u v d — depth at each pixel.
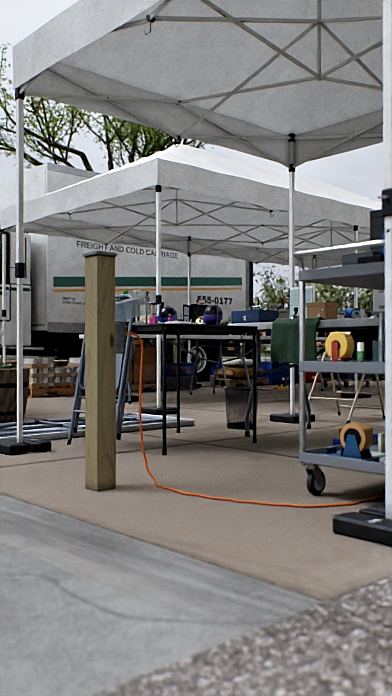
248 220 10.385
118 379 3.891
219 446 4.034
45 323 10.122
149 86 4.501
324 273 2.567
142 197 8.952
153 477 2.886
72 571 1.759
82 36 3.346
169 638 1.349
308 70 3.724
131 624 1.418
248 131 5.177
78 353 11.822
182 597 1.573
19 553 1.915
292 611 1.488
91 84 4.239
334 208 7.858
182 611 1.488
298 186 8.895
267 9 4.257
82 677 1.189
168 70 4.416
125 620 1.439
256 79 4.773
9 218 8.191
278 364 11.176
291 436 4.494
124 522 2.258
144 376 9.393
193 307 7.833
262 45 4.507
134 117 4.454
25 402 5.426
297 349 4.086
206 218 9.959
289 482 2.935
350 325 3.841
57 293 10.198
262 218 10.458
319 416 5.841
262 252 11.533
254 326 4.154
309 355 4.015
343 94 4.899
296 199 7.401
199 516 2.338
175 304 11.738
